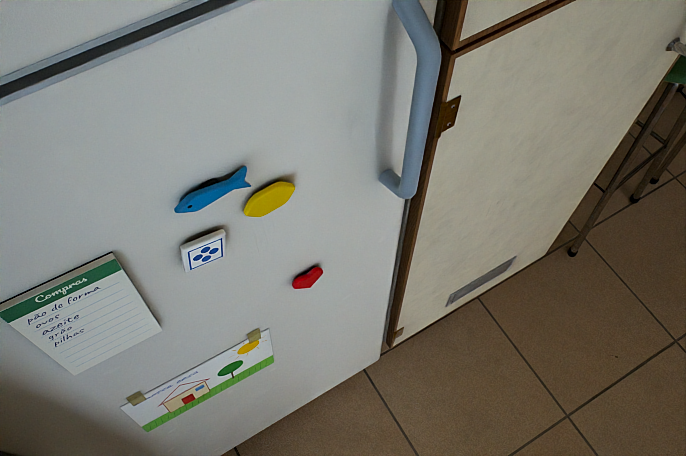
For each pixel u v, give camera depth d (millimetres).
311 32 418
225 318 721
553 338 1428
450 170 726
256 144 485
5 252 427
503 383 1380
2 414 612
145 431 887
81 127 375
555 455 1307
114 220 464
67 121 366
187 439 1036
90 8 316
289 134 498
